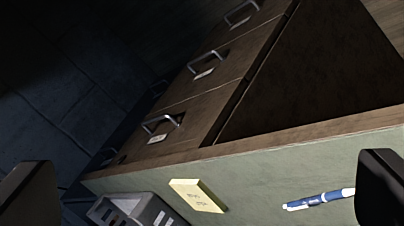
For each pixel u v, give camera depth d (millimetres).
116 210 1001
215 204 660
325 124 432
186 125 839
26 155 1501
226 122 756
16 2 1593
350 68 1024
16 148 1486
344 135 398
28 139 1516
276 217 610
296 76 897
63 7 1701
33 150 1518
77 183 1472
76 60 1687
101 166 1404
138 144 990
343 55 1018
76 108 1645
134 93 1812
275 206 585
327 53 980
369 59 1083
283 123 842
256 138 520
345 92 990
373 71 1083
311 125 450
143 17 1638
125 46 1834
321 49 970
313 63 941
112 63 1779
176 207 802
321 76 949
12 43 1553
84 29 1736
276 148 474
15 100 1517
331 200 477
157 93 1603
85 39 1729
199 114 831
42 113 1564
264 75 839
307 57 933
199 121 801
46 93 1589
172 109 999
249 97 802
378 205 97
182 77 1165
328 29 1003
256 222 661
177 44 1658
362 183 107
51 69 1619
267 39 872
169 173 690
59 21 1679
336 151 422
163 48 1725
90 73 1711
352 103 998
